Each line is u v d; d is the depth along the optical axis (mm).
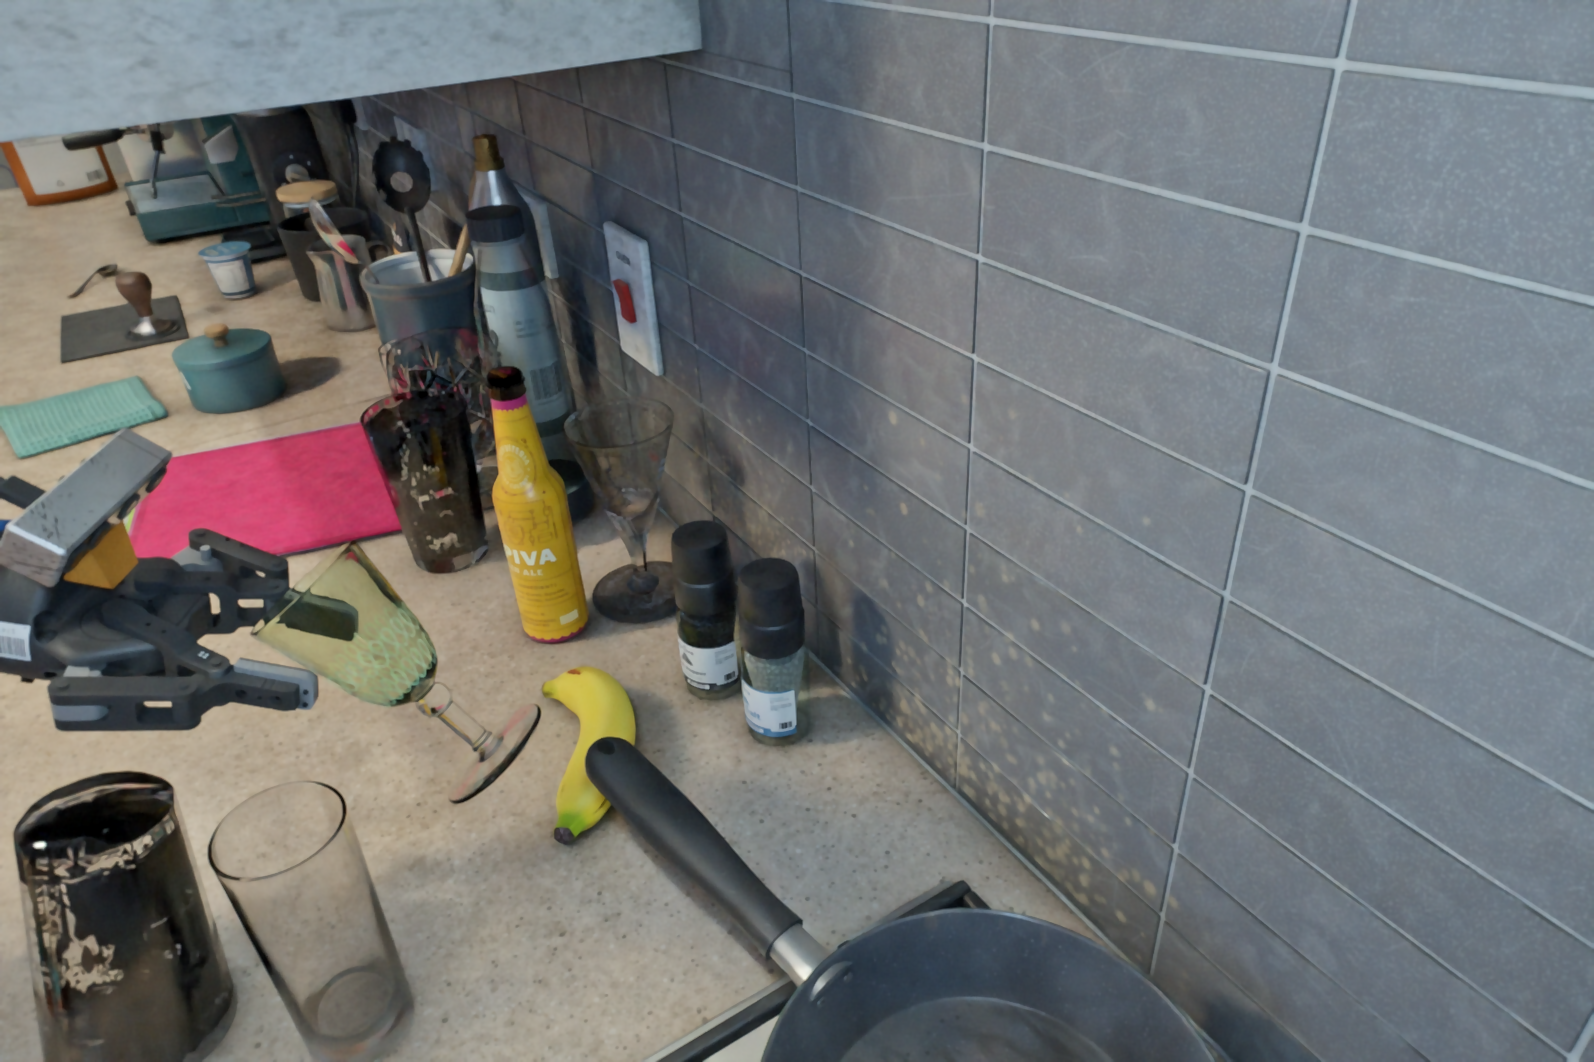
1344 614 405
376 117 1554
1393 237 344
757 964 612
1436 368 346
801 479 762
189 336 1492
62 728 502
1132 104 413
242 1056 582
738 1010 580
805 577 806
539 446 798
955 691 670
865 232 592
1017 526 560
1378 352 361
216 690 523
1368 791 423
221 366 1243
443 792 737
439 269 1252
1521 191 309
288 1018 600
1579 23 286
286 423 1244
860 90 556
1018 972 525
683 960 617
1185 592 471
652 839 559
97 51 526
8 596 512
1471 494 350
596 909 649
